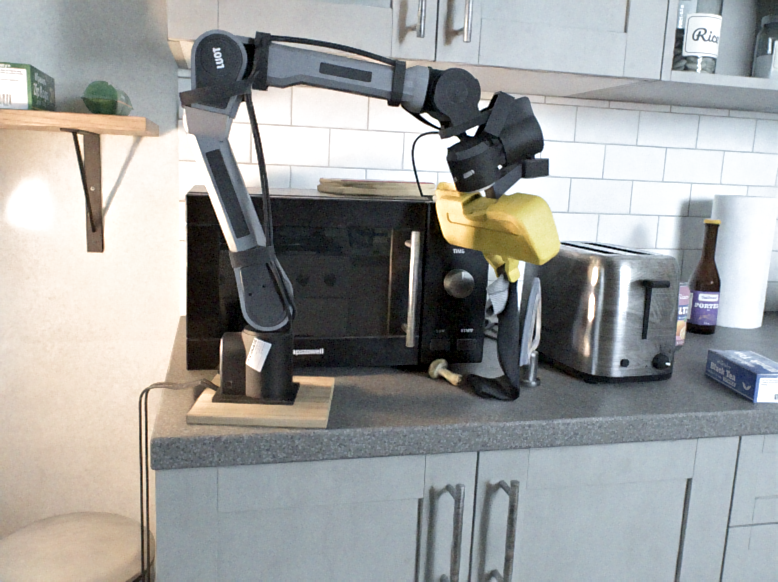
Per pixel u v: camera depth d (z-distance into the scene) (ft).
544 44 3.618
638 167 5.012
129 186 4.249
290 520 2.793
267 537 2.782
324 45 2.555
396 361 3.352
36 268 4.207
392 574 2.947
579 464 3.041
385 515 2.890
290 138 4.397
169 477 2.617
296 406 2.743
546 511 3.074
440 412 2.866
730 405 3.123
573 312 3.409
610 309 3.257
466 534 2.968
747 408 3.092
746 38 4.994
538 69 3.637
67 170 4.151
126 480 4.565
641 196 5.060
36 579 3.385
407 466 2.845
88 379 4.394
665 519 3.237
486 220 2.871
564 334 3.481
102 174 4.201
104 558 3.570
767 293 5.475
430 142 4.616
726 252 4.779
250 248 2.688
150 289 4.386
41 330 4.276
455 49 3.512
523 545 3.077
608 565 3.207
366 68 2.625
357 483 2.806
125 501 4.588
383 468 2.821
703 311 4.517
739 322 4.797
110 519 3.951
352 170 4.526
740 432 3.074
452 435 2.740
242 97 2.777
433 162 4.645
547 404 3.026
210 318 3.105
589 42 3.675
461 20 3.493
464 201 2.976
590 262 3.315
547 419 2.843
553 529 3.100
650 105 4.948
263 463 2.579
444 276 3.334
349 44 3.385
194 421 2.612
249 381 2.776
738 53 5.000
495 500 2.972
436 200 3.192
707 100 4.635
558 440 2.859
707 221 4.490
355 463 2.788
